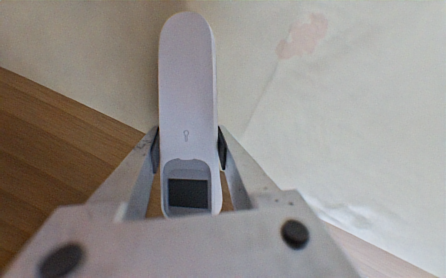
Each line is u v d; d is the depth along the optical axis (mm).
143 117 163
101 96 166
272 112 142
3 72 181
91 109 173
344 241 157
